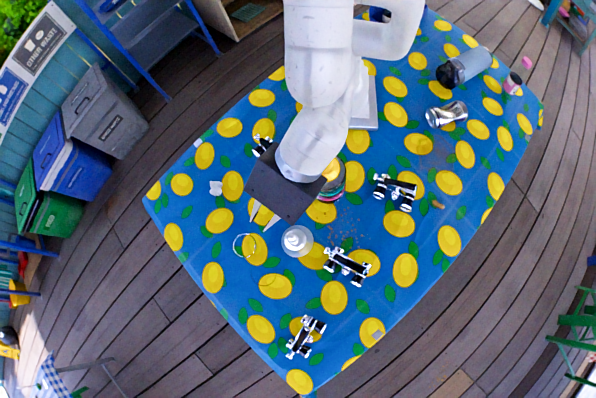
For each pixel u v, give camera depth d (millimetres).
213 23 1712
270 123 758
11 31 1757
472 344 1157
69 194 1422
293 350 568
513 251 1230
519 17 1582
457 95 704
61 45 1020
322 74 294
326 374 594
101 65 1458
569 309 1031
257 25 1709
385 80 743
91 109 1180
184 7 1623
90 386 1361
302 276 658
